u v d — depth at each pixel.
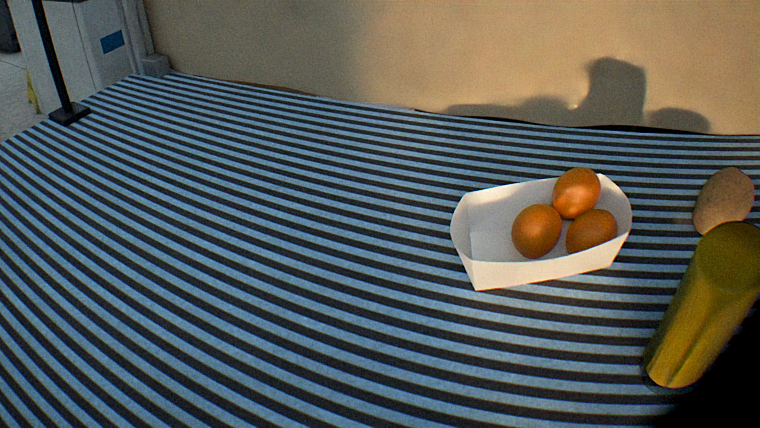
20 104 3.163
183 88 0.909
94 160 0.691
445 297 0.375
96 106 0.877
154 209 0.567
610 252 0.333
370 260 0.442
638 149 0.488
